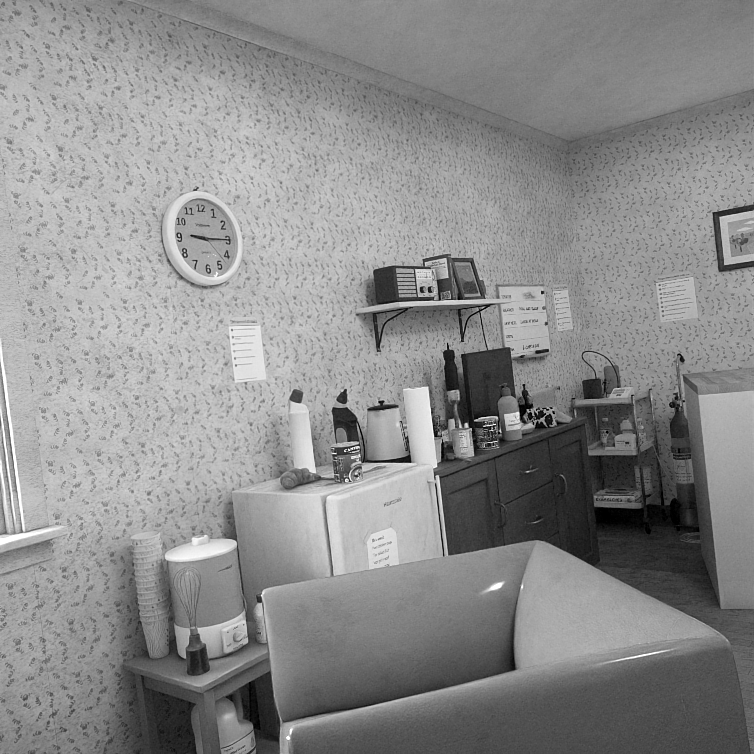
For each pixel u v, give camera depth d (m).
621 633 1.273
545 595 1.527
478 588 1.644
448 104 3.591
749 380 3.003
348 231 2.948
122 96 2.179
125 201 2.160
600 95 3.803
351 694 1.583
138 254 2.181
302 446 2.435
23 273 1.907
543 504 3.085
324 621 1.602
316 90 2.861
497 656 1.594
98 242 2.081
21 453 1.851
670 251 4.389
